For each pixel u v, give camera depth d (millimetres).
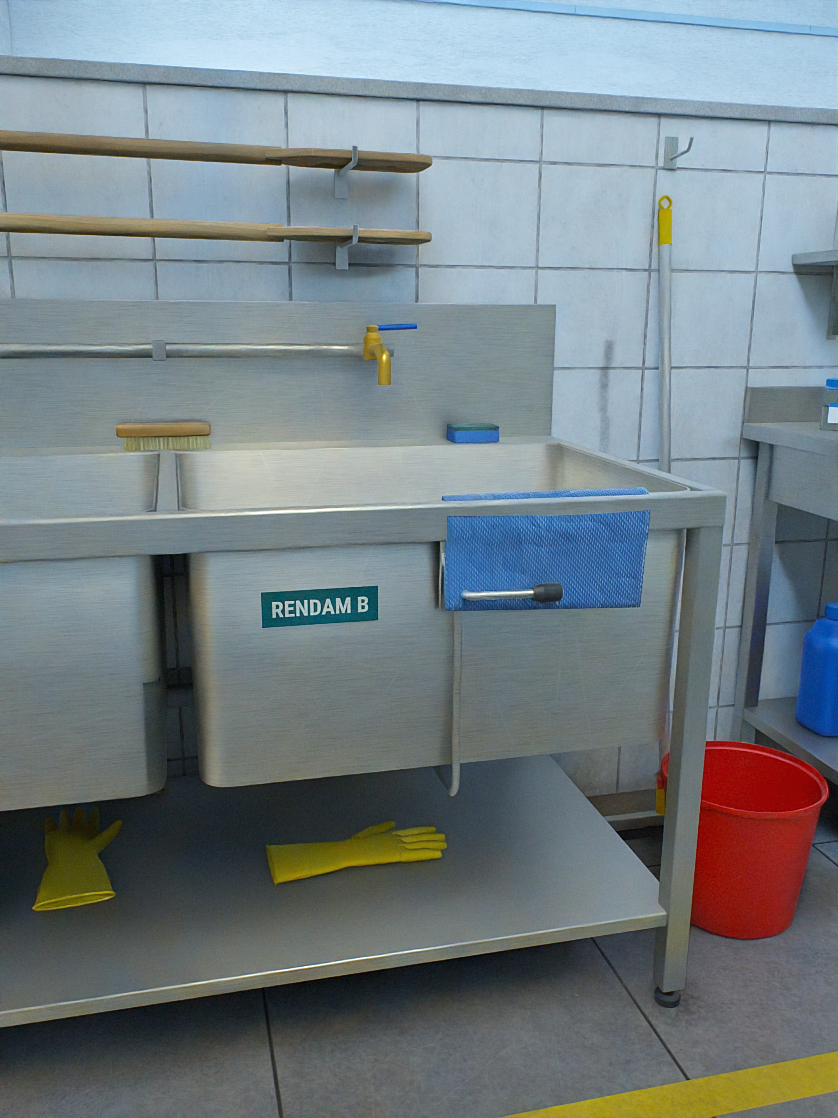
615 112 1946
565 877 1677
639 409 2114
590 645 1452
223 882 1655
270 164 1740
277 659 1340
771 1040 1547
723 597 2281
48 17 6552
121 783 1333
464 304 1951
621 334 2062
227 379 1876
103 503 1766
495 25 7247
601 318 2043
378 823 1851
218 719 1344
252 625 1319
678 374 2116
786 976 1697
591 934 1553
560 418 2075
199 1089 1441
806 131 2051
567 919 1560
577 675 1461
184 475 1776
